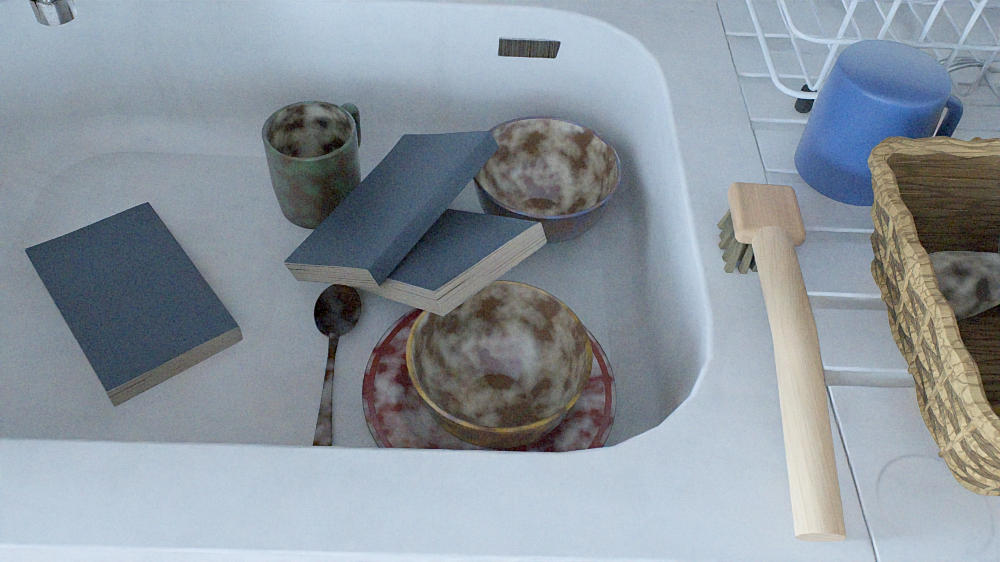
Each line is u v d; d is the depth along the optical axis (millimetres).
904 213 490
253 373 693
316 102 779
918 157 541
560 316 660
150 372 668
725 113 685
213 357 702
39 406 665
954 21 746
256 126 864
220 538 438
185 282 726
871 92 563
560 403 649
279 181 758
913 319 497
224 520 444
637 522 454
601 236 810
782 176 643
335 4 769
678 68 721
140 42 798
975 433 422
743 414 501
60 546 433
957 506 469
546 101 843
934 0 815
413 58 810
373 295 752
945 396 457
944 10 760
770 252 530
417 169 745
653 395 671
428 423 665
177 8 772
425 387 645
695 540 449
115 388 655
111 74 823
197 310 707
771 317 503
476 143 734
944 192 555
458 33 790
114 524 440
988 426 402
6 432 649
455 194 713
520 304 676
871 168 524
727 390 512
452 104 849
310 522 446
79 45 797
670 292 647
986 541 457
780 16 781
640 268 751
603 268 784
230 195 824
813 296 567
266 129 752
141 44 800
